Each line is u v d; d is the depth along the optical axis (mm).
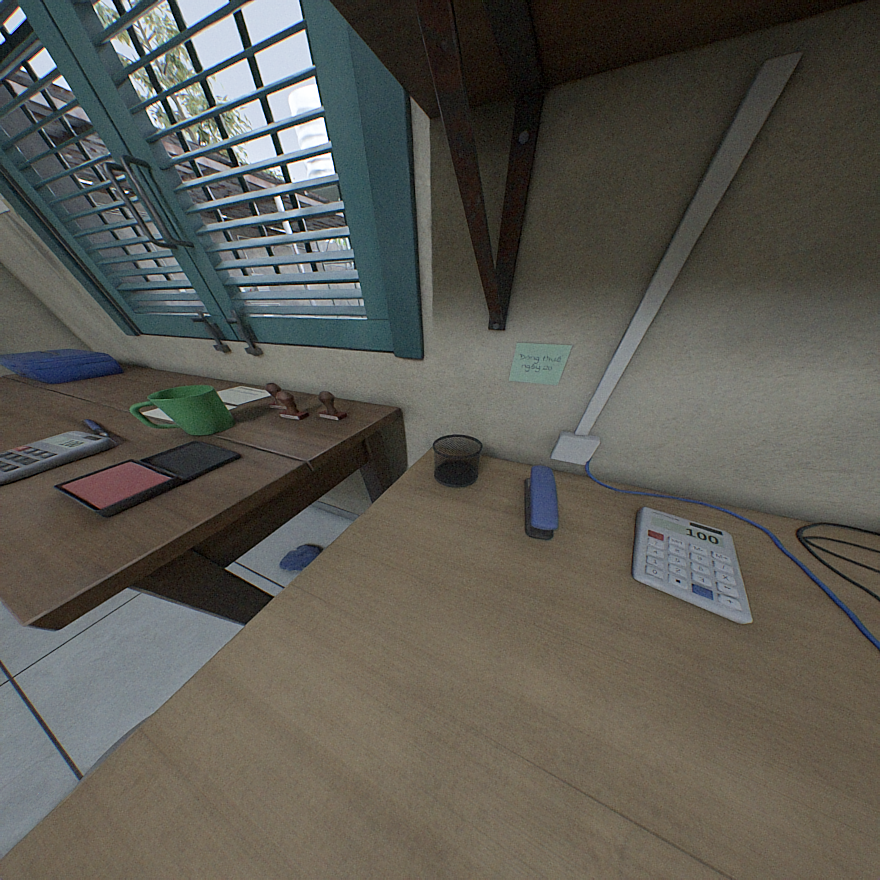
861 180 193
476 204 192
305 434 430
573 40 176
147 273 576
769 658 230
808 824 157
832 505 357
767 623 255
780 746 185
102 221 643
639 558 308
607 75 203
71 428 456
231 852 150
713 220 231
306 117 293
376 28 168
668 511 391
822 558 319
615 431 404
